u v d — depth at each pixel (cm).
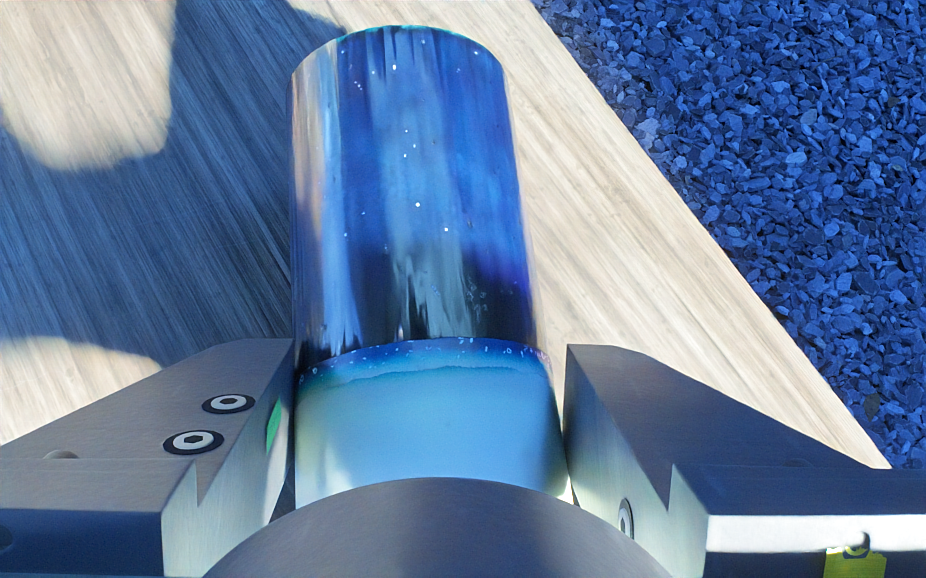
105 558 8.2
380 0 25.4
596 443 13.8
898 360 102.0
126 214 22.0
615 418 12.7
